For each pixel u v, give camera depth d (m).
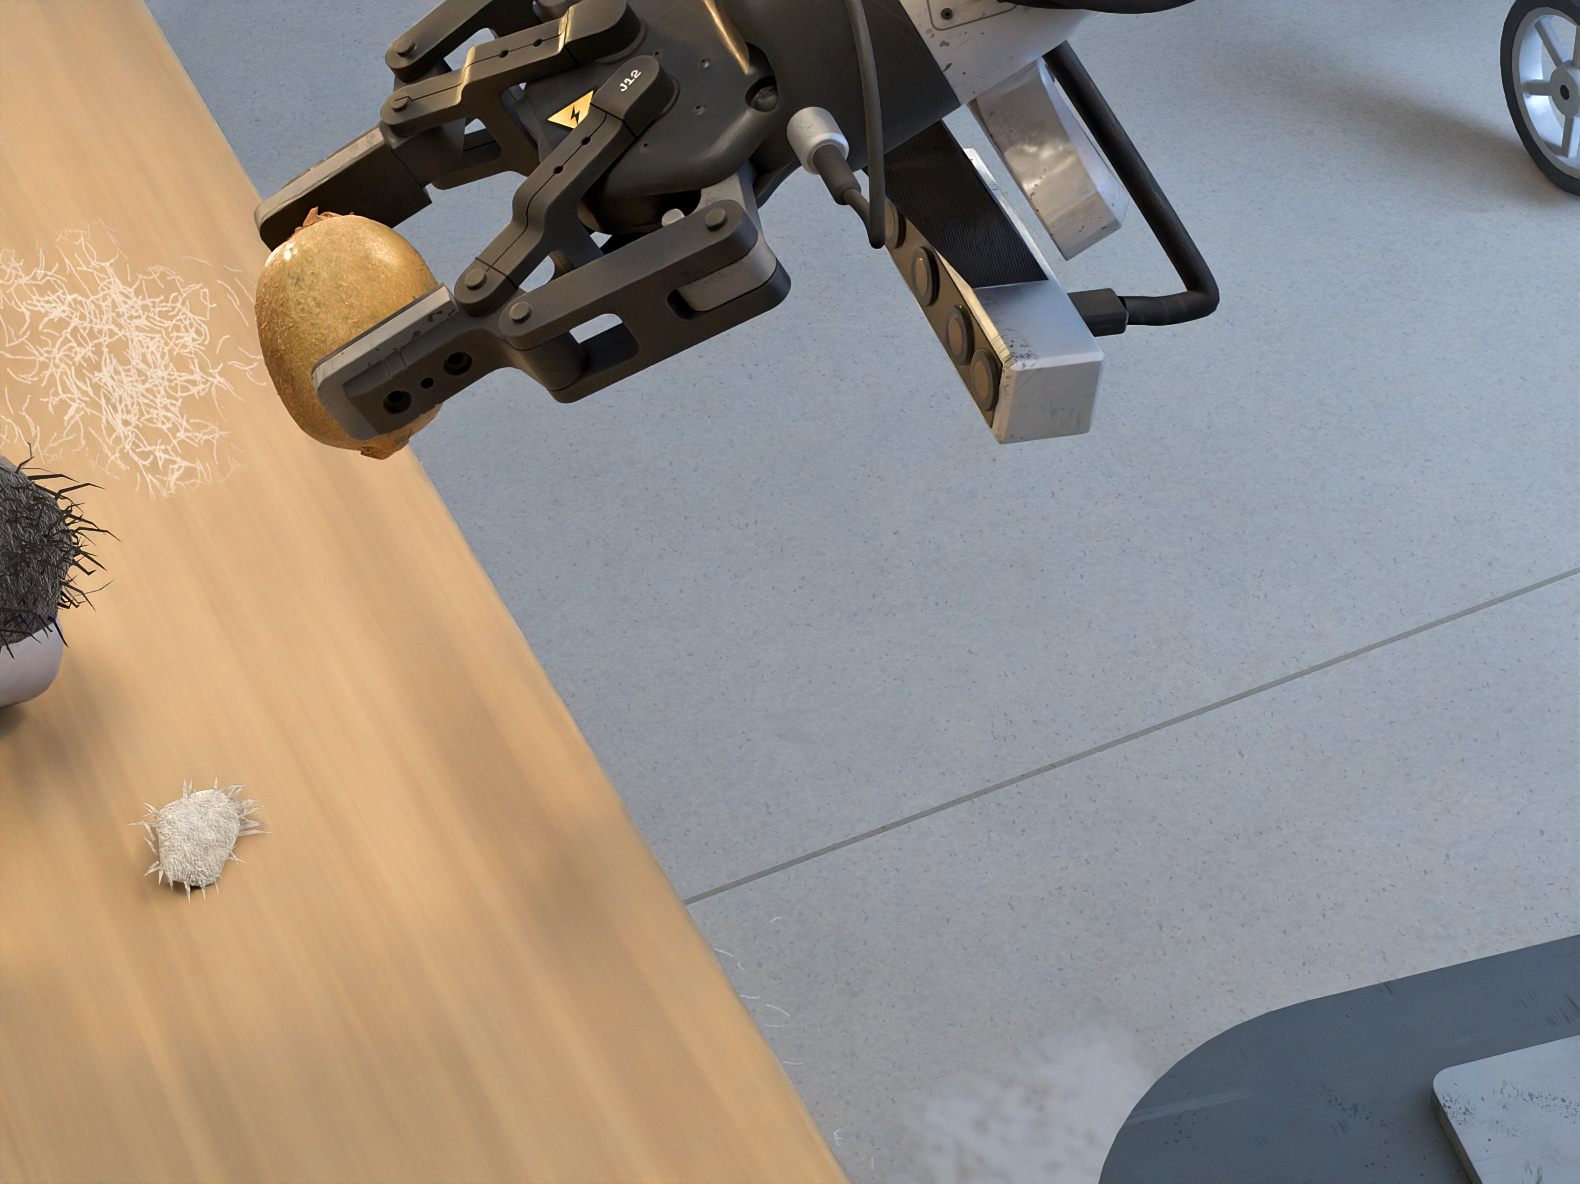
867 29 0.724
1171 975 1.832
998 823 1.918
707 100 0.761
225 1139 0.866
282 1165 0.859
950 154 0.808
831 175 0.741
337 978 0.903
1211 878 1.881
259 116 2.457
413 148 0.810
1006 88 0.789
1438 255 2.277
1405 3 2.496
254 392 1.084
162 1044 0.889
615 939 0.909
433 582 1.015
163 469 1.058
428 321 0.763
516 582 2.082
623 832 0.937
